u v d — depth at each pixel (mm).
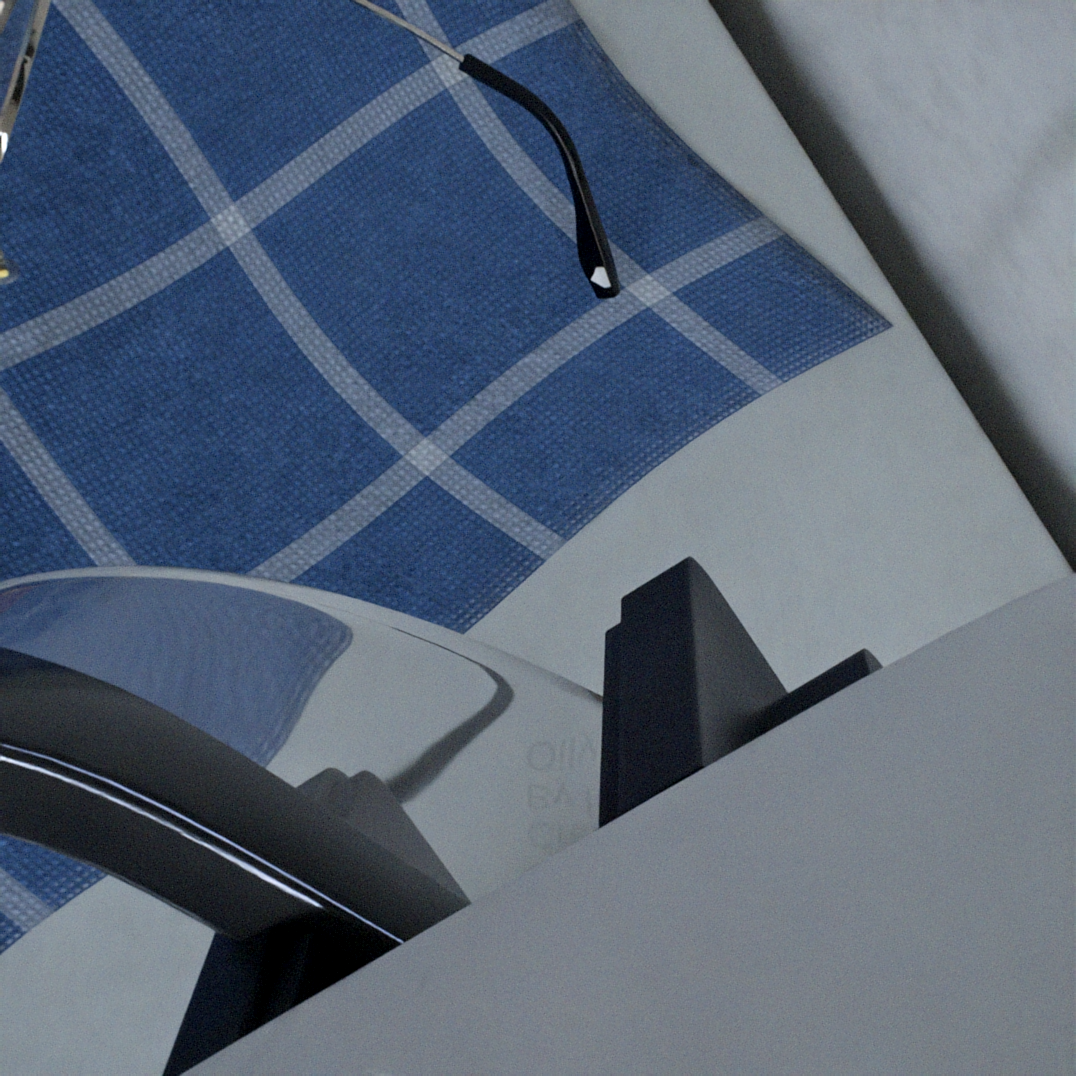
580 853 88
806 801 81
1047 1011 61
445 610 464
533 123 480
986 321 537
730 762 88
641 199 489
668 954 76
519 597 473
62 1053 428
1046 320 523
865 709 85
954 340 550
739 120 502
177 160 448
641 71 493
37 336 434
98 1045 431
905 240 540
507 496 471
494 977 83
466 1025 80
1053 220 502
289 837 148
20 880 425
